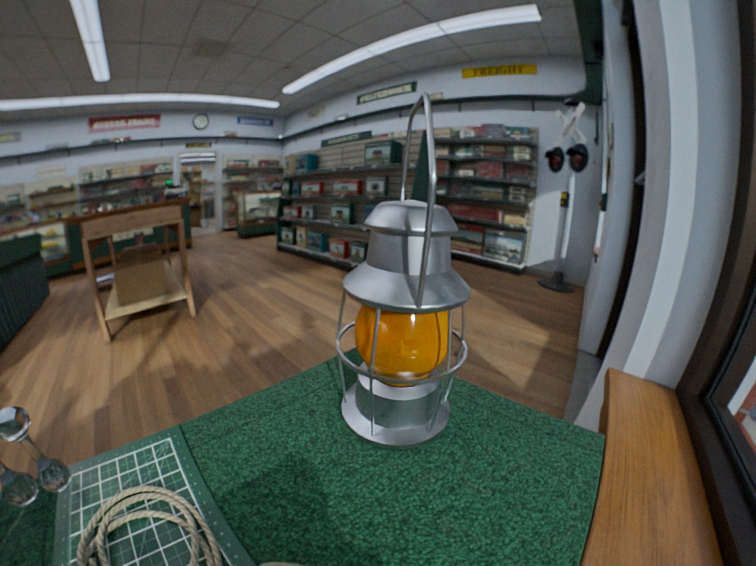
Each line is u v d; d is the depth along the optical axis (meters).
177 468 0.187
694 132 0.202
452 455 0.255
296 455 0.244
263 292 2.286
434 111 3.786
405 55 3.203
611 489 0.173
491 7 1.723
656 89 0.265
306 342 1.563
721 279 0.217
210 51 2.373
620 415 0.275
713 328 0.221
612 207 1.223
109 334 1.211
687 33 0.140
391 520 0.182
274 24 2.142
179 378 1.082
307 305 2.081
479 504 0.194
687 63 0.163
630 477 0.178
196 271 2.811
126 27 1.229
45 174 2.331
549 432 0.273
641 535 0.112
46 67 1.047
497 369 1.374
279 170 6.952
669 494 0.136
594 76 1.638
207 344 1.414
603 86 1.904
